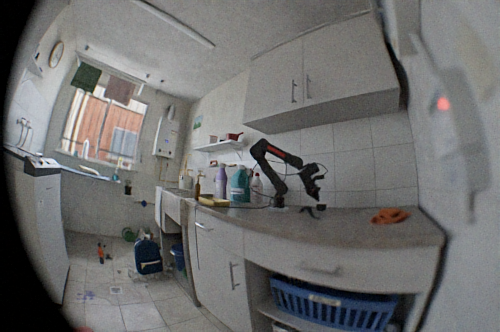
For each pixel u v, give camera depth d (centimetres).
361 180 90.4
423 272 24.3
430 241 25.5
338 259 37.4
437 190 39.4
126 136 281.1
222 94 200.0
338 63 82.8
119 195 129.6
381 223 46.7
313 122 108.5
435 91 22.7
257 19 115.8
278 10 108.1
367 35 77.0
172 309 49.8
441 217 33.2
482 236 11.6
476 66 12.4
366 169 90.5
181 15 95.5
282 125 114.6
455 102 17.8
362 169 91.8
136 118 313.0
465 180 15.1
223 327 50.8
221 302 54.1
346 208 87.2
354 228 45.6
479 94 13.5
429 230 29.9
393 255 30.4
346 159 98.5
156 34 105.7
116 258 67.9
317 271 35.3
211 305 57.3
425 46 31.2
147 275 71.1
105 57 100.3
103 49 87.8
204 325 47.2
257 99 109.8
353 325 31.2
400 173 79.4
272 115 98.3
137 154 167.5
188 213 84.0
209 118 203.5
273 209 81.5
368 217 58.8
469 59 13.6
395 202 76.7
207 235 69.2
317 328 34.8
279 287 49.0
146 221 156.1
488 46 8.8
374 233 38.0
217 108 197.5
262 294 54.0
